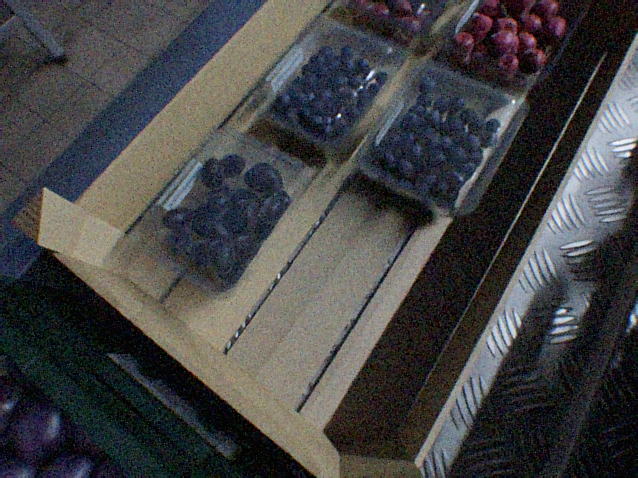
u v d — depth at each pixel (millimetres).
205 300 288
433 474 238
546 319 266
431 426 189
